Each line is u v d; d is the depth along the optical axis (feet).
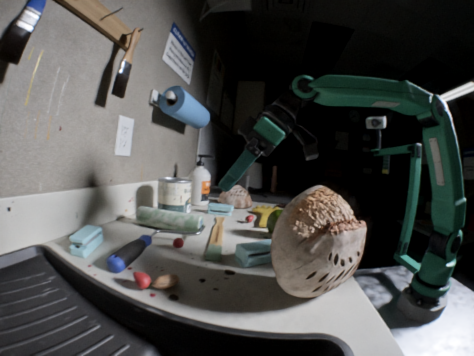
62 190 0.905
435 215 1.098
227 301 0.713
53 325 0.192
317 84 1.011
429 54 4.941
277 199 3.685
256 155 0.945
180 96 1.966
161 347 0.339
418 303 0.937
